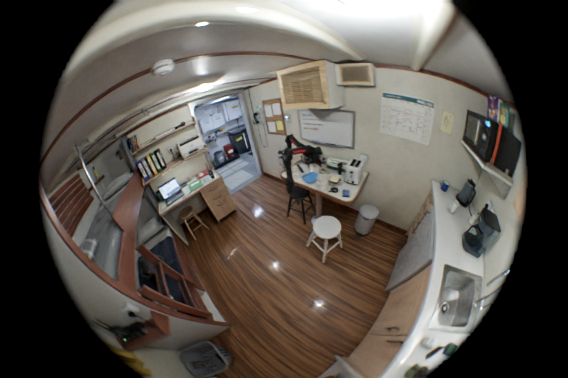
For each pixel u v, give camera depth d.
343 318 0.809
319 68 0.915
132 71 0.197
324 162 1.751
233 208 2.290
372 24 0.227
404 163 1.105
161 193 1.588
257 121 2.373
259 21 0.230
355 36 0.372
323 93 1.000
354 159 1.432
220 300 1.100
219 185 1.988
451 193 0.676
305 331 0.773
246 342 0.685
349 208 1.960
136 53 0.133
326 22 0.284
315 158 1.372
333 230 1.285
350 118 1.326
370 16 0.180
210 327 0.633
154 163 1.498
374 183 1.489
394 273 0.926
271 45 0.510
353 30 0.316
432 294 0.244
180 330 0.410
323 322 0.825
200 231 2.048
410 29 0.149
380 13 0.143
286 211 2.220
